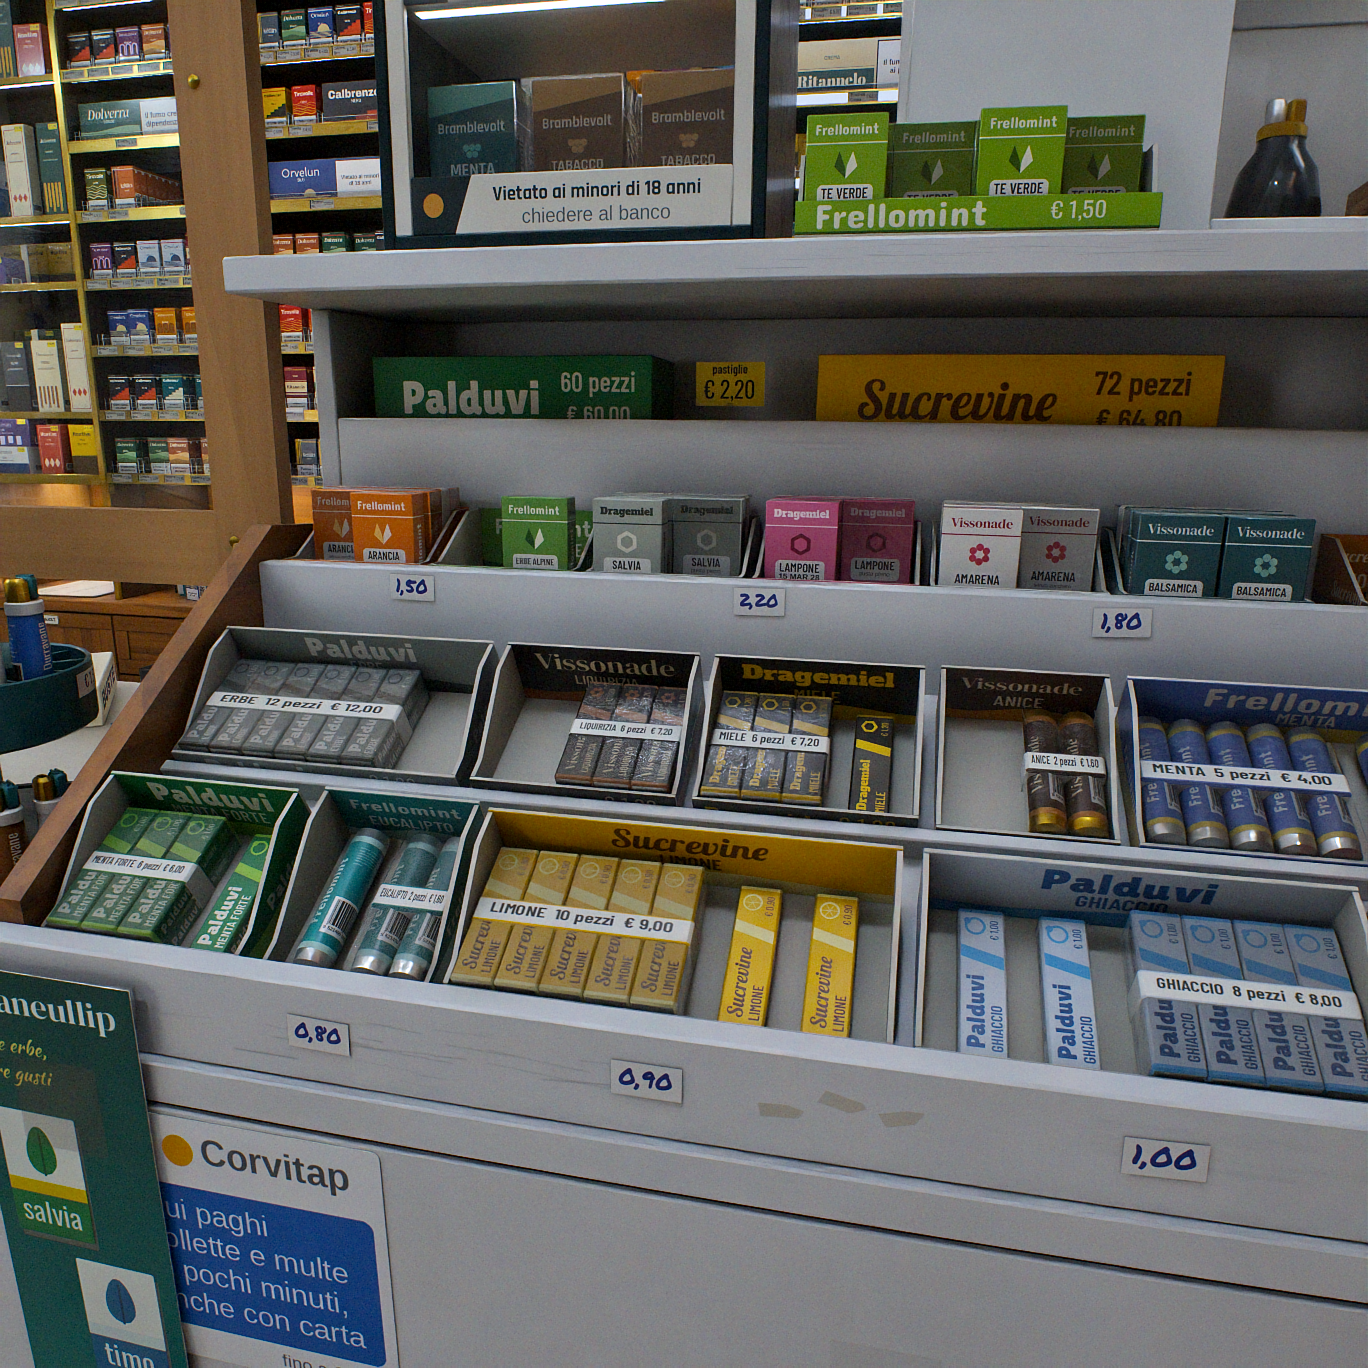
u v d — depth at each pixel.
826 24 1.859
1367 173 0.658
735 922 0.467
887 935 0.467
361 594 0.643
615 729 0.547
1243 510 0.583
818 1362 0.423
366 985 0.440
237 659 0.627
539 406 0.725
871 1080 0.391
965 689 0.546
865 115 0.538
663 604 0.601
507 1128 0.428
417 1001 0.429
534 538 0.634
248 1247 0.479
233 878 0.514
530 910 0.467
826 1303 0.415
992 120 0.526
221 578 0.636
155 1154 0.477
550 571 0.623
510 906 0.470
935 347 0.740
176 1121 0.469
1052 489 0.642
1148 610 0.542
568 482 0.709
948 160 0.555
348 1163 0.452
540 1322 0.451
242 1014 0.451
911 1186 0.394
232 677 0.612
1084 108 0.560
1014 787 0.522
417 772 0.545
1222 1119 0.364
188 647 0.595
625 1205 0.425
